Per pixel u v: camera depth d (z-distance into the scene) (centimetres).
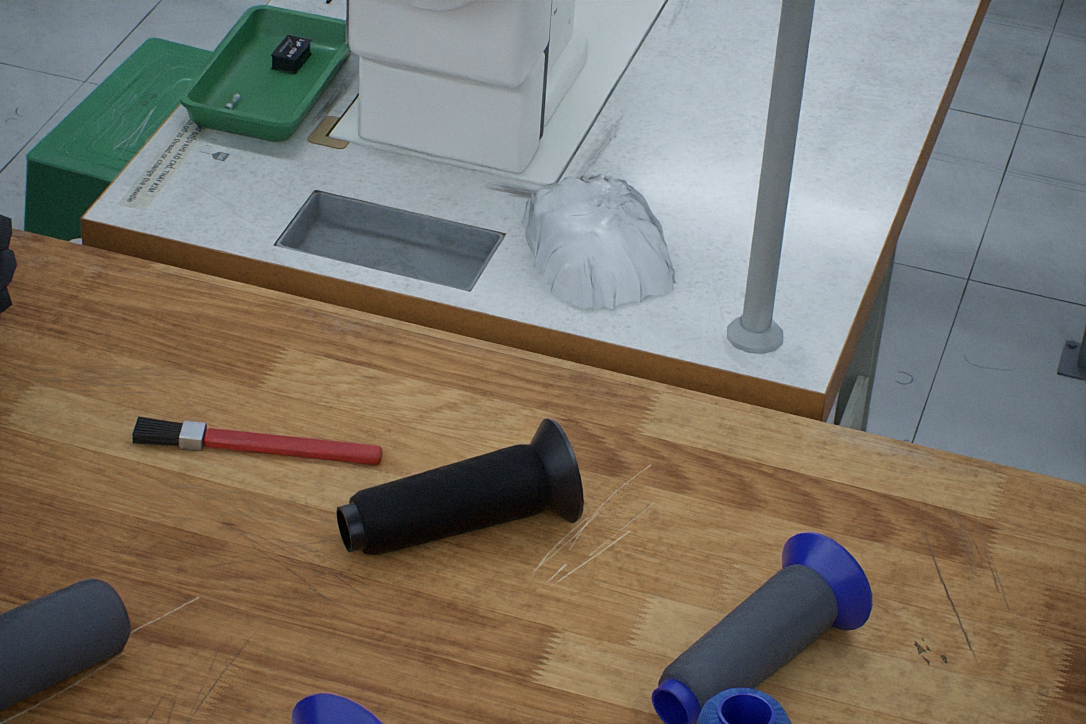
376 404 174.2
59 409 171.8
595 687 153.7
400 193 194.8
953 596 162.0
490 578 160.9
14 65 354.1
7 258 173.4
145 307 181.4
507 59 189.0
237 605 157.6
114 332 178.9
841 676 155.7
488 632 157.0
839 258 191.2
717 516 166.9
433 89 195.2
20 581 158.1
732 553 164.1
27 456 167.7
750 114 206.8
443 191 195.3
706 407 176.0
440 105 195.8
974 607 161.3
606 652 156.2
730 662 150.4
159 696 151.0
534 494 162.4
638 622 158.5
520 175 197.4
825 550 155.8
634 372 181.9
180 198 192.6
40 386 173.6
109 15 366.3
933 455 173.2
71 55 357.0
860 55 215.3
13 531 161.8
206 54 270.5
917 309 320.1
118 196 192.3
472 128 196.0
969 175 345.5
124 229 189.0
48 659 148.0
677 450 172.1
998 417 303.6
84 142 256.0
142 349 177.5
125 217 190.2
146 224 189.6
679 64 212.4
